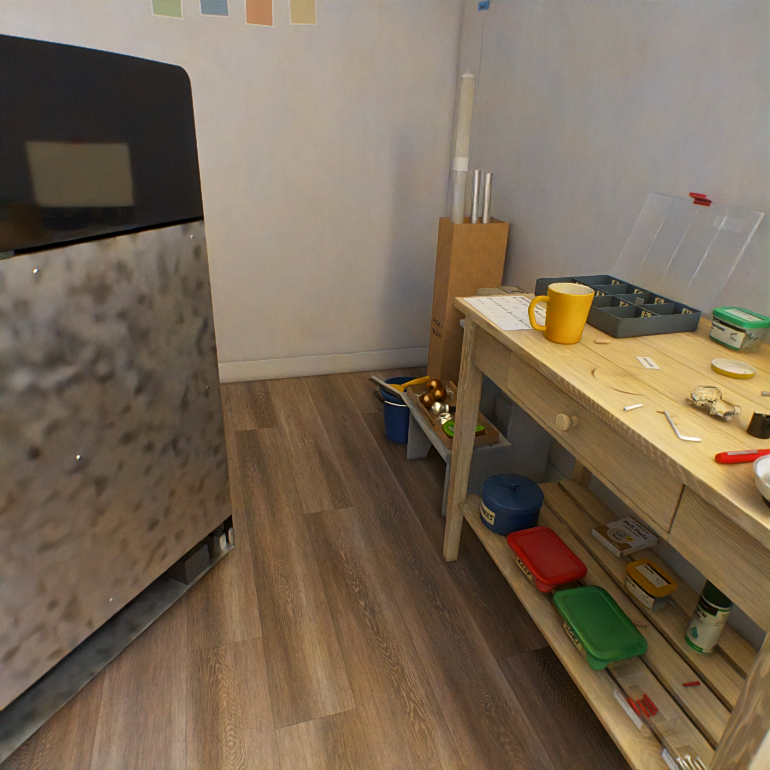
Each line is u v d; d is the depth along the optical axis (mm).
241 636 1335
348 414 2322
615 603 1141
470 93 1788
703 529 720
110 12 1881
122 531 1183
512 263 2002
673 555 1402
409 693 1223
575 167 1623
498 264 1975
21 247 866
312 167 2266
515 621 1408
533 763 1103
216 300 2380
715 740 954
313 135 2217
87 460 1063
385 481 1914
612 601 1145
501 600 1467
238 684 1225
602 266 1552
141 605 1377
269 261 2375
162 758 1082
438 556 1602
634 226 1424
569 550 1274
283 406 2360
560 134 1676
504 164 1993
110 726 1133
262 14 2002
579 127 1591
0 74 789
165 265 1126
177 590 1423
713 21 1165
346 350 2654
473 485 1736
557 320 1033
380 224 2445
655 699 1015
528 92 1813
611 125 1470
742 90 1117
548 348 1029
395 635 1355
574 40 1579
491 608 1442
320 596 1453
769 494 607
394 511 1773
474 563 1583
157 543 1287
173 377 1215
